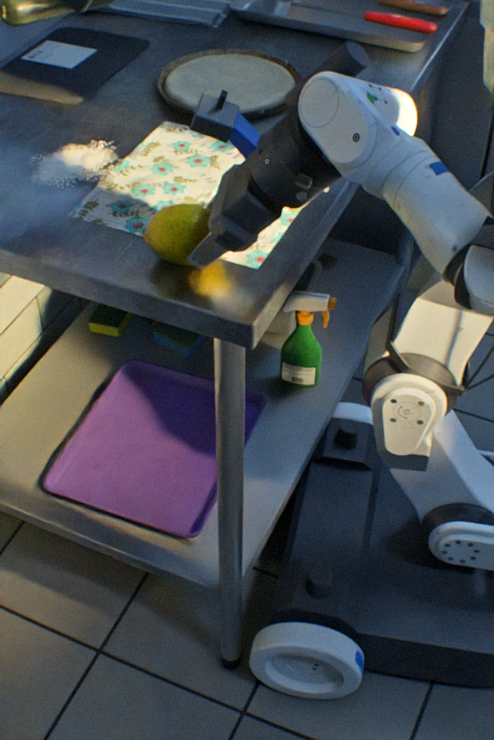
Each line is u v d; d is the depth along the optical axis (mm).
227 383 1151
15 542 1888
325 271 2119
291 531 1694
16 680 1662
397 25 1540
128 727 1601
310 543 1664
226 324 1042
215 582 1527
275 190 956
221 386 1159
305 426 1778
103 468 1695
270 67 1450
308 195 964
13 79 1448
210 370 1885
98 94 1413
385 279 2100
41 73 1461
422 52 1536
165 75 1438
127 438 1747
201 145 1297
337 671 1576
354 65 899
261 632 1576
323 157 898
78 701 1636
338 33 1557
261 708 1633
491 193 1245
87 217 1171
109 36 1563
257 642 1568
